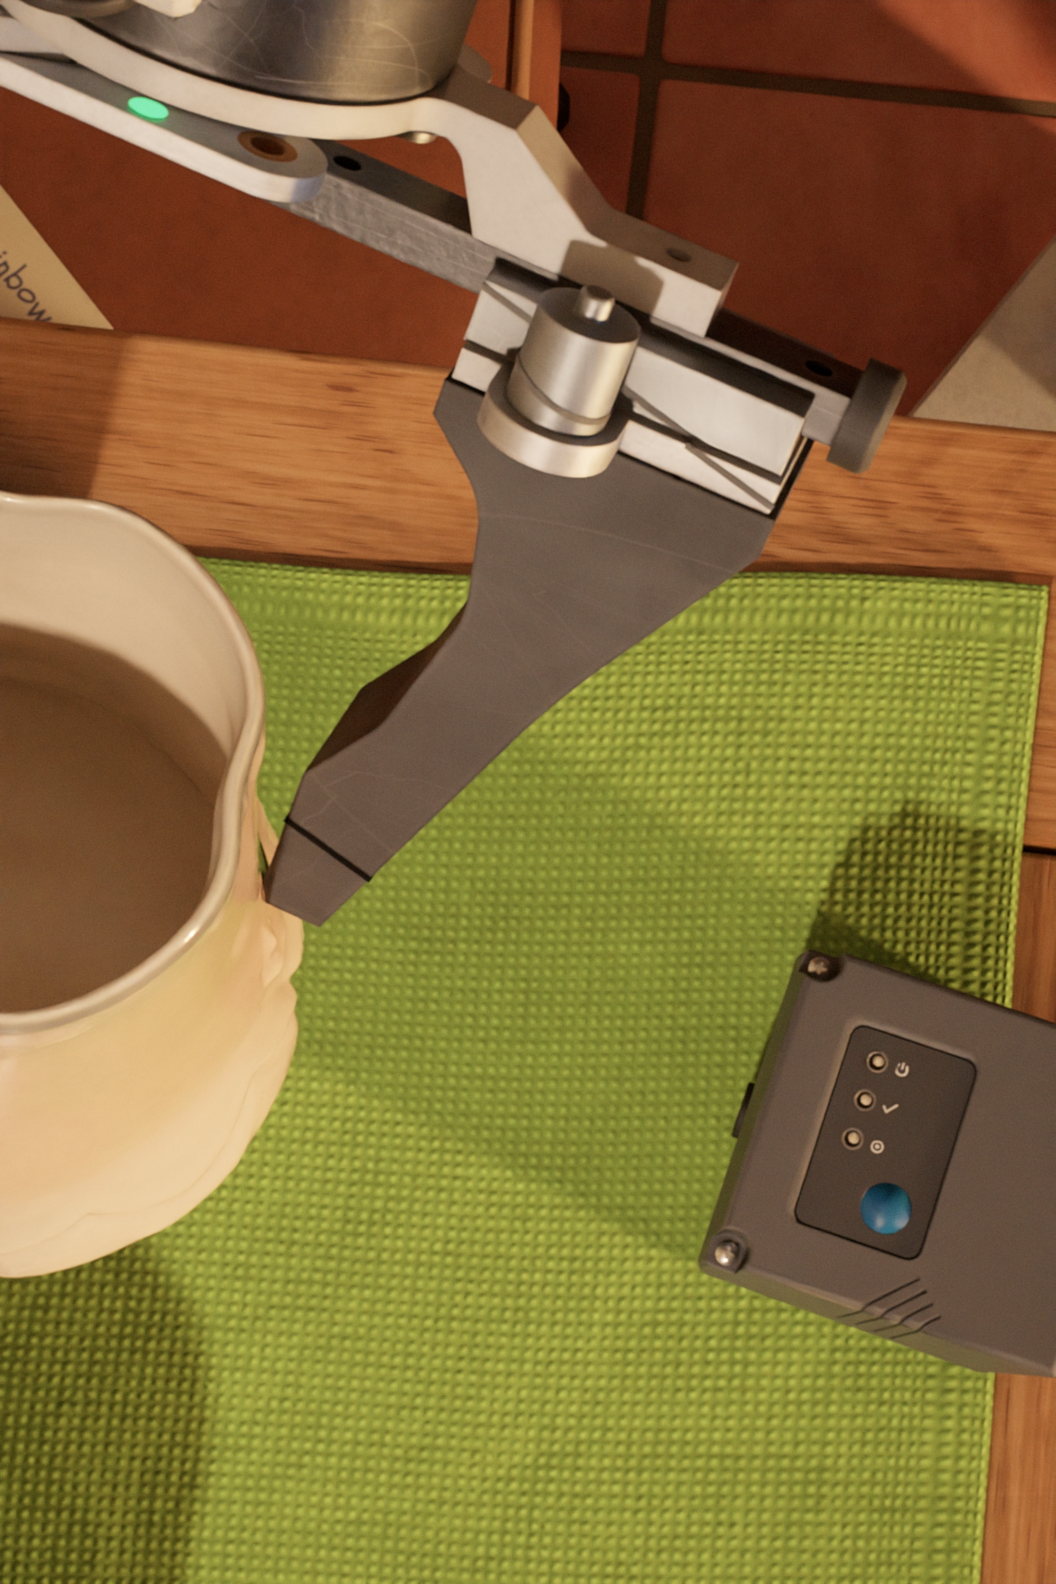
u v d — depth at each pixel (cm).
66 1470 68.7
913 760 70.9
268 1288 69.3
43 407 72.8
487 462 42.8
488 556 43.4
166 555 43.0
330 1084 70.0
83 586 44.7
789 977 70.2
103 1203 46.9
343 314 103.2
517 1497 68.5
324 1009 70.3
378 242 42.8
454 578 71.6
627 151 153.7
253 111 40.2
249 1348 69.1
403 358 103.0
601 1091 69.9
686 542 42.6
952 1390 68.6
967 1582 68.0
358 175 42.7
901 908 70.4
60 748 50.5
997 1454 68.7
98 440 72.6
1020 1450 68.7
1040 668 71.5
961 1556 68.1
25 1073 42.5
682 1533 68.3
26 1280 69.4
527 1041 70.1
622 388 42.2
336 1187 69.6
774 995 70.2
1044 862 70.8
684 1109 69.8
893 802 70.8
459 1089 69.9
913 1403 68.6
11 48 40.9
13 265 103.6
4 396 72.8
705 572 42.8
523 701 44.2
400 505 72.3
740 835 70.8
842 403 42.3
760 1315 69.0
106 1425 68.9
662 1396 68.8
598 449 41.4
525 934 70.5
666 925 70.5
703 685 71.2
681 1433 68.7
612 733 71.1
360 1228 69.5
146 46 39.8
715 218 153.1
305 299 103.3
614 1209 69.5
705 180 153.4
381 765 45.1
